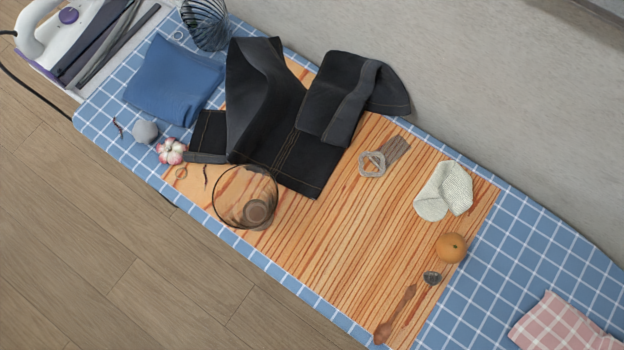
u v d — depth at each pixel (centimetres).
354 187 68.9
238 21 79.8
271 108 67.5
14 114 171.5
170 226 155.7
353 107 70.1
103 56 78.4
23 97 174.0
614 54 41.7
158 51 76.0
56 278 150.1
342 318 62.5
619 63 42.1
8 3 189.9
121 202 158.9
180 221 156.3
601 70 44.2
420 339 61.4
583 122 52.1
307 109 70.7
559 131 56.3
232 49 76.2
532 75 51.0
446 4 50.2
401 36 60.4
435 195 67.5
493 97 59.0
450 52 56.8
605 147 53.3
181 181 69.6
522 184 73.5
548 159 62.9
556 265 64.5
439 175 68.2
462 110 66.3
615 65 42.6
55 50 70.8
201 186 69.3
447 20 52.2
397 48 63.4
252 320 144.8
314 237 66.4
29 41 67.2
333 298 63.4
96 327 144.6
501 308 62.6
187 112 71.5
